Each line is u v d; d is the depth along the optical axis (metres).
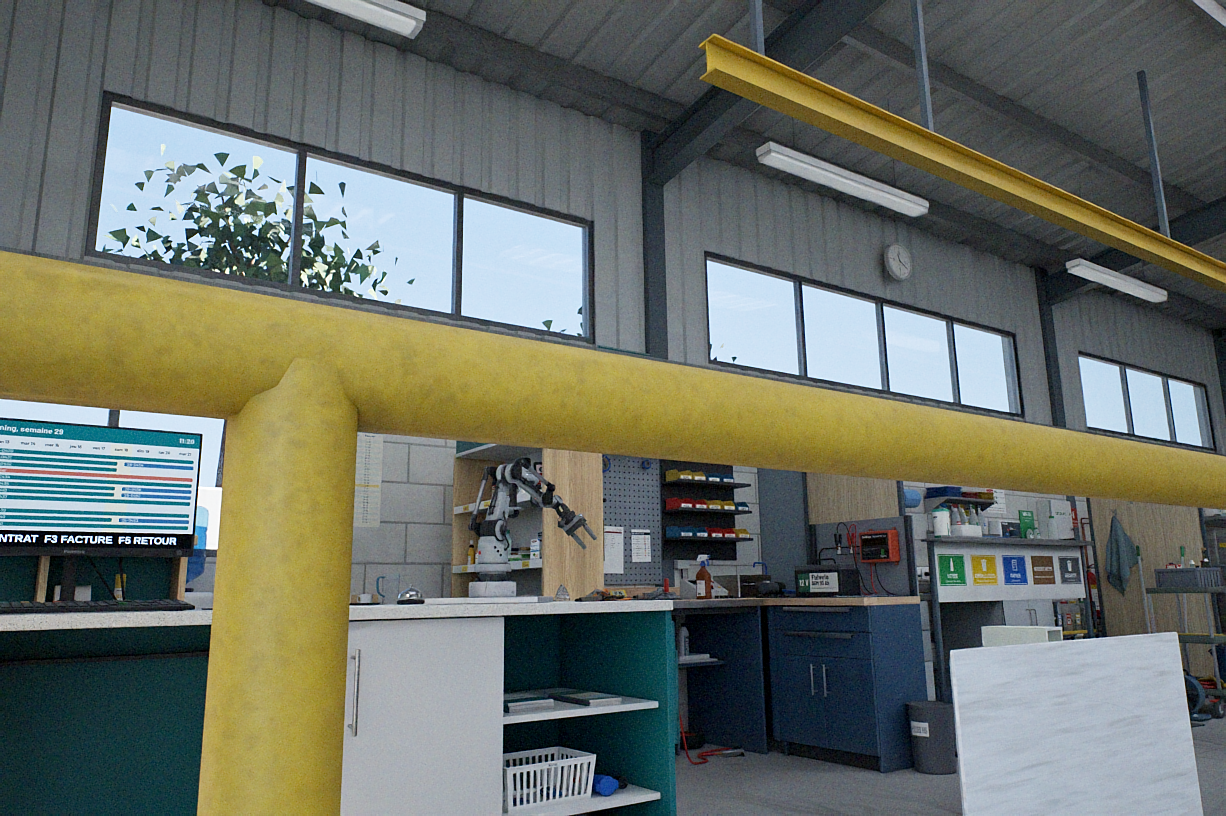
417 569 5.003
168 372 0.261
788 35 5.545
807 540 6.118
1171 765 0.635
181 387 0.266
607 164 6.411
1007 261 9.357
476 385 0.316
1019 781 0.531
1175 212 8.778
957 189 7.946
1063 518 8.704
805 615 5.197
